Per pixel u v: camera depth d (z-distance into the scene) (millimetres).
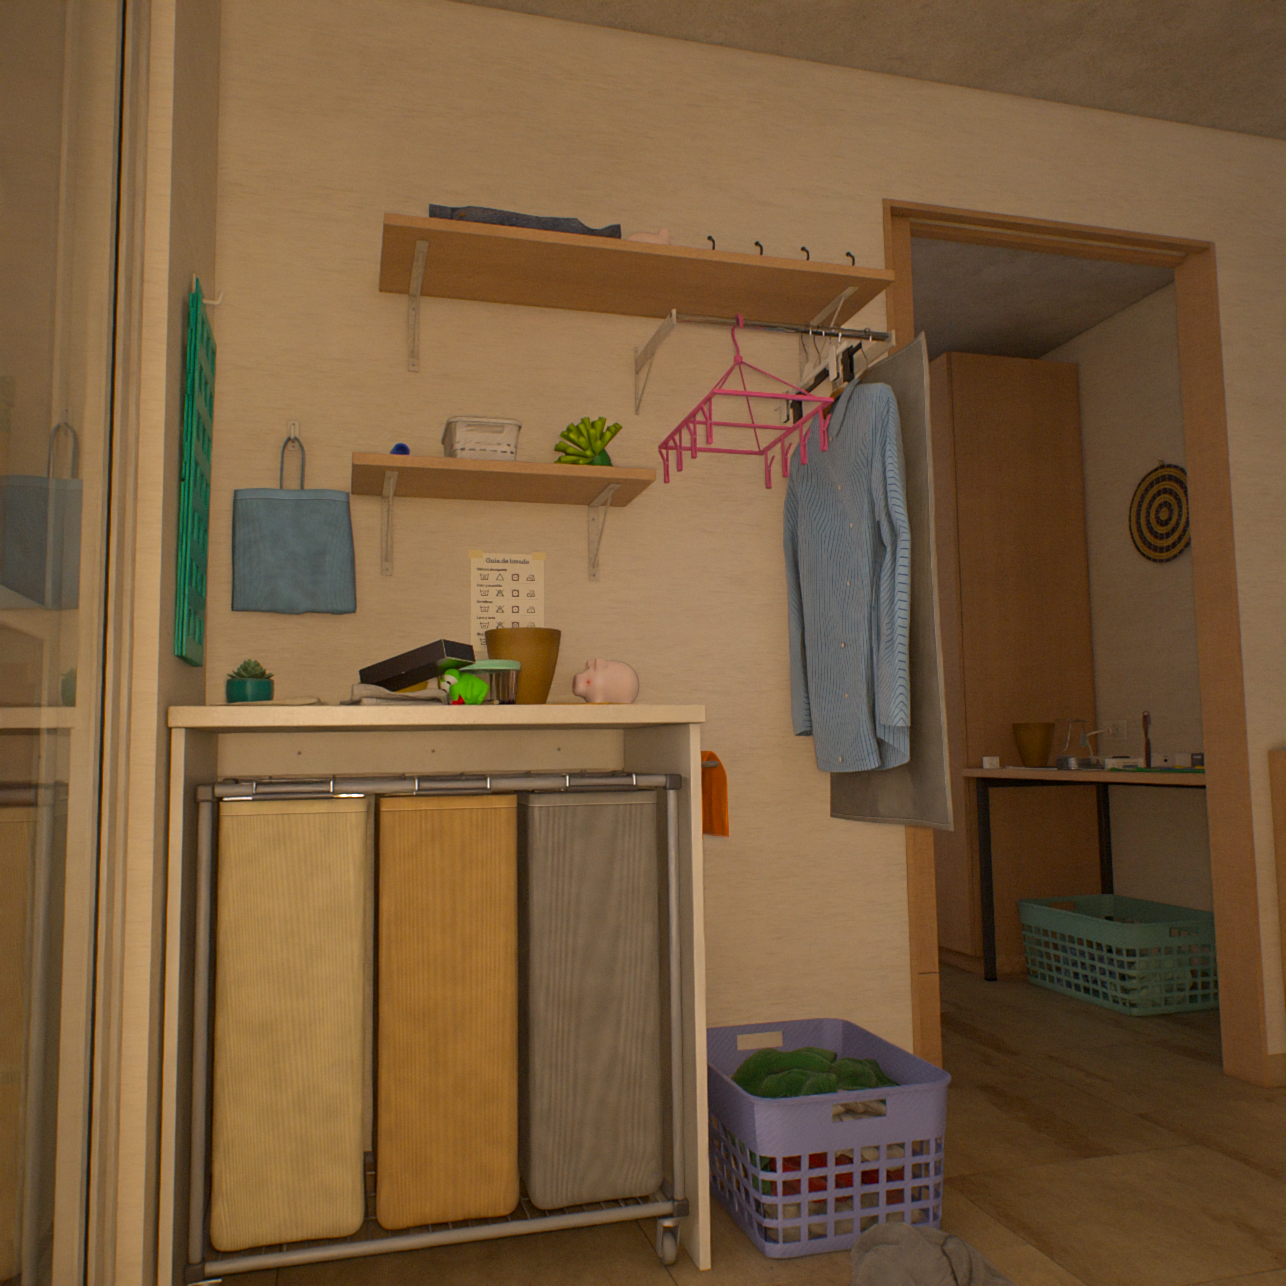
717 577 2367
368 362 2208
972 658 4038
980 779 3905
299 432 2159
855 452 2063
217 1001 1632
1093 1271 1725
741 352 2432
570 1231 1897
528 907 1791
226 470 2115
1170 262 2892
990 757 3884
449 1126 1699
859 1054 2213
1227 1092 2591
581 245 2036
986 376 4168
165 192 1594
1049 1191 2035
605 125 2395
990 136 2664
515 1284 1712
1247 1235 1842
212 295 2105
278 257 2179
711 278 2185
